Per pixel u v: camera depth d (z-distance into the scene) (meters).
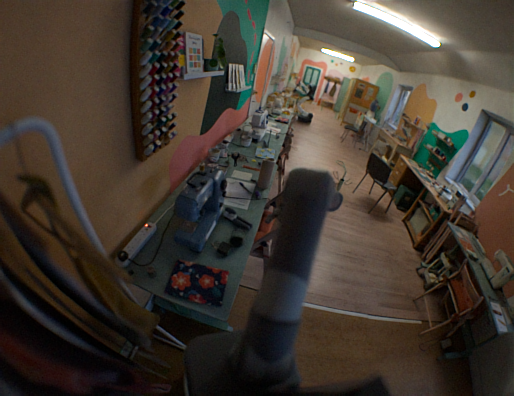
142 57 0.530
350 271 1.940
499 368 0.640
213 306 0.765
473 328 1.244
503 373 0.559
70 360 0.207
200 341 0.462
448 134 2.452
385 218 2.819
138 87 0.610
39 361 0.111
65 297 0.520
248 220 1.186
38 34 0.180
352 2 1.800
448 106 2.414
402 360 1.210
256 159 1.794
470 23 0.751
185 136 1.311
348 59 7.829
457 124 2.207
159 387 0.566
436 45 1.710
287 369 0.320
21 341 0.113
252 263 1.837
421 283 1.918
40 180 0.212
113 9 0.340
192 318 1.234
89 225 0.375
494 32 0.566
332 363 1.215
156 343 1.135
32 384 0.138
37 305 0.197
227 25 1.174
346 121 7.002
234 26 1.284
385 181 2.463
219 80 1.490
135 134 0.738
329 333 1.411
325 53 8.289
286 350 0.336
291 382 0.410
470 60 1.398
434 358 1.183
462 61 1.595
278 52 3.500
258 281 1.703
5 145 0.230
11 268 0.267
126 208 0.848
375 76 6.316
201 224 0.977
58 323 0.212
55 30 0.218
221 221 1.140
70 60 0.318
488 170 1.696
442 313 1.591
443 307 1.655
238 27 1.359
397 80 4.498
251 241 1.070
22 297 0.147
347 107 6.648
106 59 0.440
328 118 7.704
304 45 7.715
